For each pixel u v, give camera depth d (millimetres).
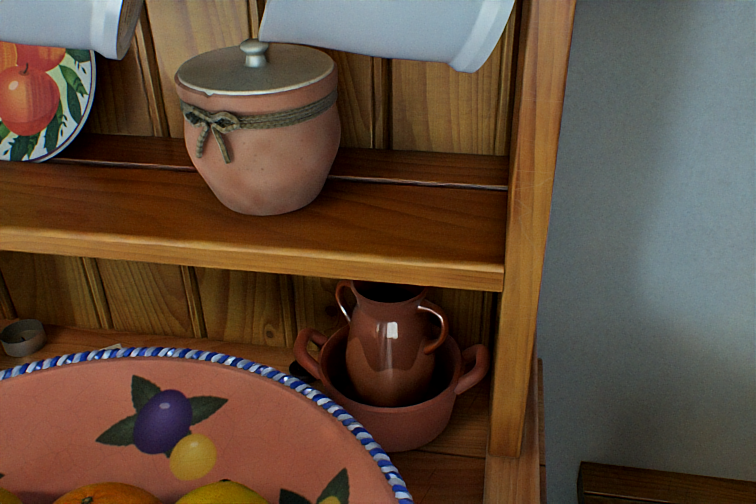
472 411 608
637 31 505
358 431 457
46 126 551
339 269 432
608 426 705
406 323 532
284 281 642
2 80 555
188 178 517
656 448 710
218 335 691
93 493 405
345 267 431
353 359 556
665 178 559
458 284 423
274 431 476
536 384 557
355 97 537
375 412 533
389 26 302
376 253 427
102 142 576
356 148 557
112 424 494
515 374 452
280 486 447
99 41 346
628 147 551
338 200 485
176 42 538
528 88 354
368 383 552
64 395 506
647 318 631
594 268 613
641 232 587
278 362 666
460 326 635
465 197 485
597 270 614
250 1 512
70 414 498
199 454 476
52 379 513
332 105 447
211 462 470
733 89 515
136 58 551
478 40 313
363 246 434
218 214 471
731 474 711
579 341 657
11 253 680
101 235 452
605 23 506
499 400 466
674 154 548
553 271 622
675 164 552
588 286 624
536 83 352
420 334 541
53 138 545
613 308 631
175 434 487
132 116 579
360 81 530
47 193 501
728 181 552
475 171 519
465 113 529
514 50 500
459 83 518
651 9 496
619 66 520
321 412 477
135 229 456
